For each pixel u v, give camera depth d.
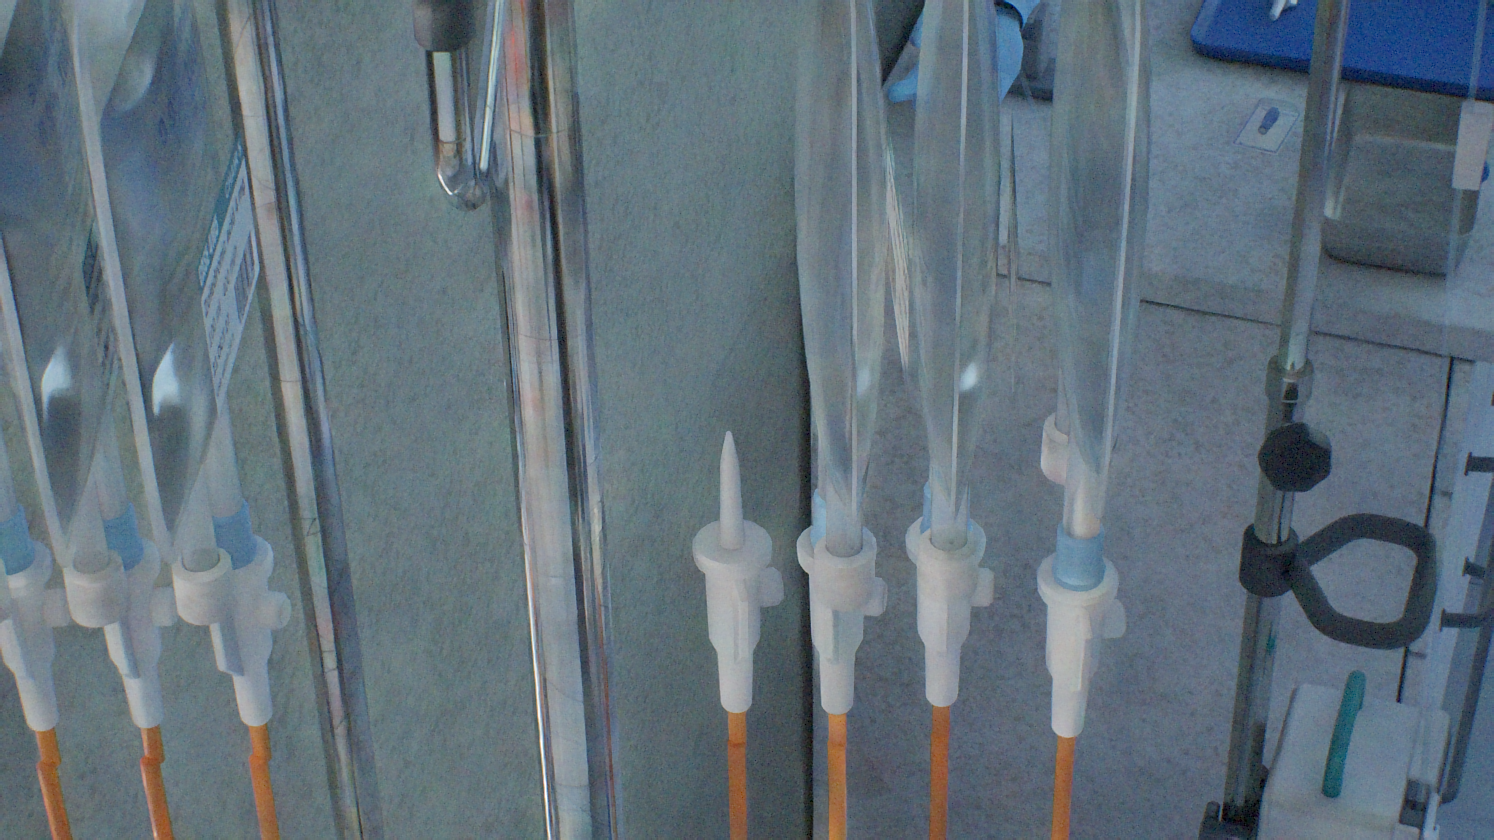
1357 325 2.269
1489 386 2.648
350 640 1.068
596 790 0.662
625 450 2.075
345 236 1.550
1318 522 2.392
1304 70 2.524
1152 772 2.617
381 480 1.659
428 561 1.751
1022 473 2.467
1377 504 2.362
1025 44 2.492
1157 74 2.533
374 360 1.618
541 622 0.632
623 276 2.000
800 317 2.462
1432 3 2.610
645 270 2.043
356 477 1.624
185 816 1.494
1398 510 2.359
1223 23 2.592
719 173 2.167
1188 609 2.493
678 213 2.091
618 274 1.989
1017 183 2.407
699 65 2.074
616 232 1.969
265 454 1.505
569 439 0.601
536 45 0.544
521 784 1.992
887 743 2.708
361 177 1.556
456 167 0.403
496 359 1.797
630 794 2.244
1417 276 2.293
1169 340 2.337
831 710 0.660
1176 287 2.305
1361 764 2.069
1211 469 2.398
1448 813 3.090
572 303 0.582
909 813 2.752
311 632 1.064
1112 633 0.633
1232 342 2.317
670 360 2.137
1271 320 2.293
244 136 0.935
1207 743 2.575
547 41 0.545
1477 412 2.471
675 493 2.211
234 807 1.549
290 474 1.019
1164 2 2.628
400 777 1.773
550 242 0.571
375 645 1.696
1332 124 1.788
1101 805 2.662
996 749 2.665
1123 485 2.438
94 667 1.369
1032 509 2.486
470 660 1.852
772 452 2.456
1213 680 2.530
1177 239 2.339
